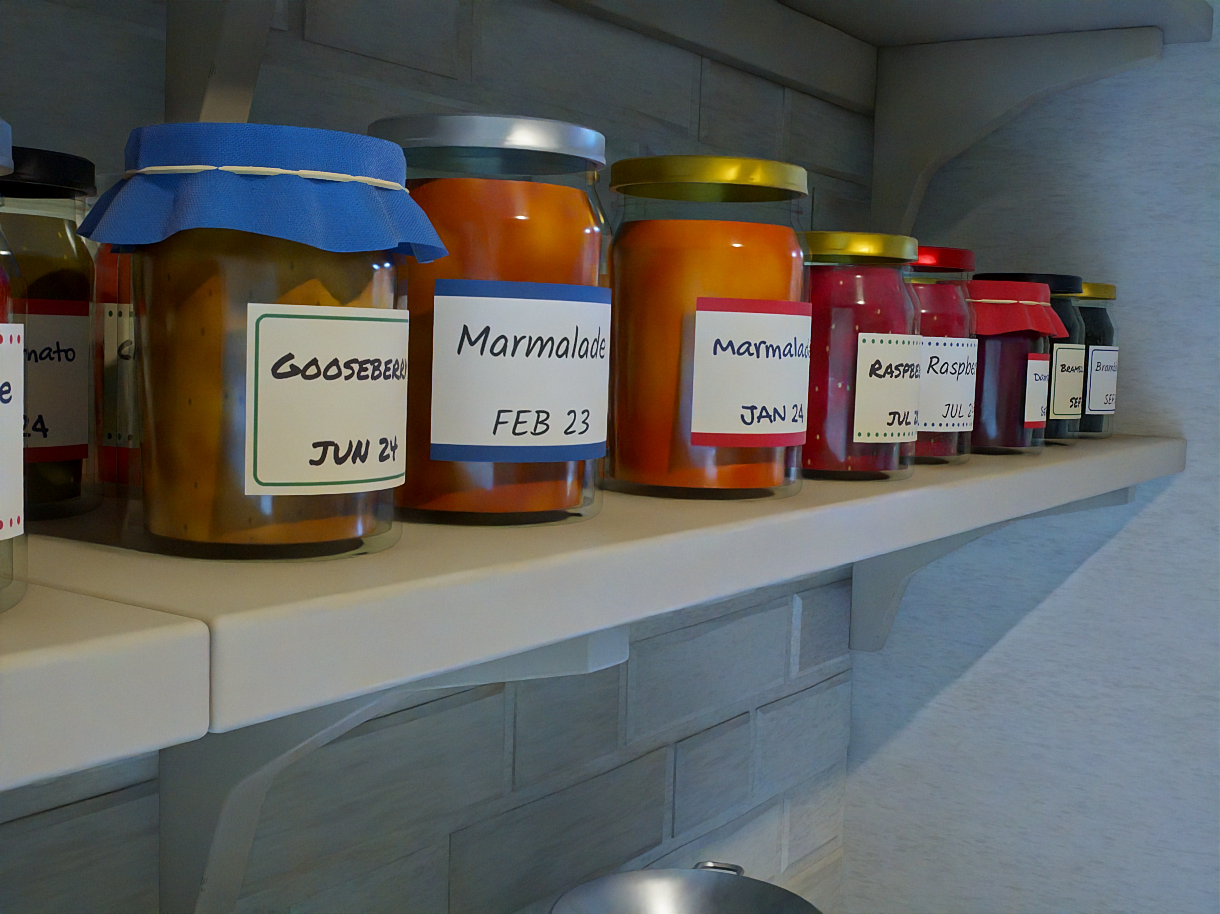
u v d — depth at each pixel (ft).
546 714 2.619
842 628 3.698
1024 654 3.544
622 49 2.668
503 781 2.534
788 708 3.473
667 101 2.812
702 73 2.928
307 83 2.010
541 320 1.355
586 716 2.730
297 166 1.094
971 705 3.627
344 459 1.133
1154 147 3.309
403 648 1.063
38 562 1.092
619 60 2.662
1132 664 3.399
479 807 2.498
